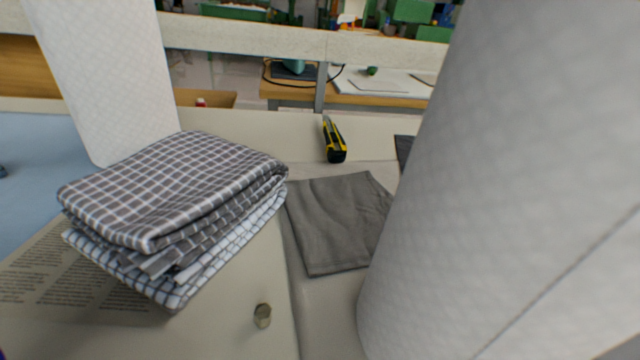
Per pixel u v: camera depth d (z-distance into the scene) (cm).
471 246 10.2
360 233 29.6
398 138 54.1
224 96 131.8
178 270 20.5
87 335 18.9
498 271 9.7
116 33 27.4
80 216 20.9
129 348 18.5
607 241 7.5
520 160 8.1
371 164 43.9
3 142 37.6
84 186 22.9
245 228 25.8
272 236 28.6
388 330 16.3
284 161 41.9
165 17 67.1
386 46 78.9
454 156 10.1
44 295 20.8
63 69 27.8
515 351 11.0
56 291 21.1
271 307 22.1
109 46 27.5
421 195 12.2
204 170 25.7
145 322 19.9
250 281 23.8
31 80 95.9
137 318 20.1
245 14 410.1
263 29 71.7
